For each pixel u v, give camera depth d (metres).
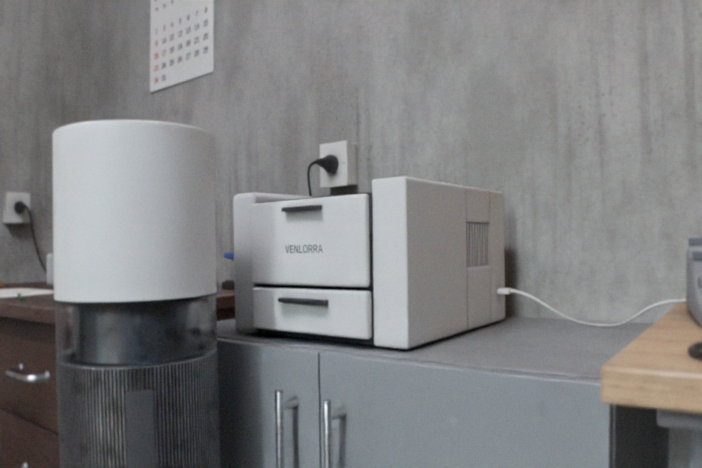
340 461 0.848
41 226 2.084
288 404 0.878
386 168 1.396
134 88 2.038
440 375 0.747
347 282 0.885
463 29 1.268
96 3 2.206
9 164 1.988
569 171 1.133
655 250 1.036
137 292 0.763
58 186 0.785
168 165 0.785
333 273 0.901
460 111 1.276
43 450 1.136
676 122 1.010
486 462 0.709
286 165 1.592
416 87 1.343
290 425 0.907
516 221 1.202
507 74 1.209
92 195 0.756
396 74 1.375
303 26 1.551
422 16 1.330
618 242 1.077
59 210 0.783
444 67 1.298
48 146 2.107
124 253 0.758
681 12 0.999
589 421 0.633
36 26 2.063
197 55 1.812
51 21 2.110
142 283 0.766
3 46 1.965
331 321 0.904
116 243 0.756
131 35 2.052
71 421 0.772
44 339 1.121
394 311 0.848
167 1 1.909
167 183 0.784
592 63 1.101
